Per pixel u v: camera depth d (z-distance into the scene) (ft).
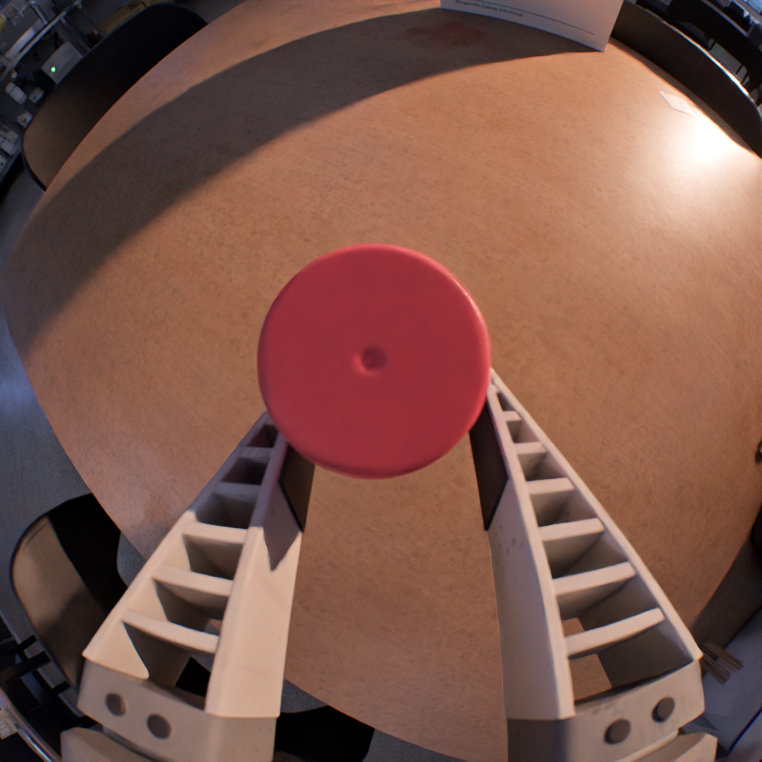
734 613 0.492
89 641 0.705
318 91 0.824
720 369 0.613
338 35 0.866
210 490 0.219
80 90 1.111
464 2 0.790
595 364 0.660
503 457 0.237
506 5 0.739
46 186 1.269
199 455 0.727
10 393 3.782
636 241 0.677
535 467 0.245
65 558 0.874
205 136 0.849
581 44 0.774
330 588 0.663
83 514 1.080
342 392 0.182
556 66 0.764
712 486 0.582
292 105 0.826
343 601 0.657
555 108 0.742
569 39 0.781
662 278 0.659
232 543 0.190
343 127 0.792
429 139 0.761
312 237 0.757
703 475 0.591
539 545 0.174
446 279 0.175
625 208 0.689
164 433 0.743
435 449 0.178
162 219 0.822
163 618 0.168
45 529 0.858
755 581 0.493
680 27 1.847
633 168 0.698
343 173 0.771
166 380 0.757
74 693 3.033
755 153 0.678
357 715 0.610
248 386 0.732
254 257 0.767
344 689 0.625
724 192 0.653
